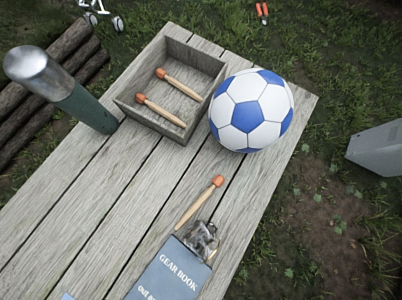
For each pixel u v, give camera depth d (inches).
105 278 15.82
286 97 12.07
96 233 16.82
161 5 64.73
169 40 19.68
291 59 58.88
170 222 17.21
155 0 65.37
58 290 15.50
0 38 41.63
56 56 42.82
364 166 48.56
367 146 43.87
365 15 65.25
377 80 57.20
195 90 21.02
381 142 40.64
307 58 59.14
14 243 16.46
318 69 57.97
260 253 41.98
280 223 44.49
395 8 66.50
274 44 60.58
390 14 65.57
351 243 43.56
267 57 59.00
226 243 16.79
